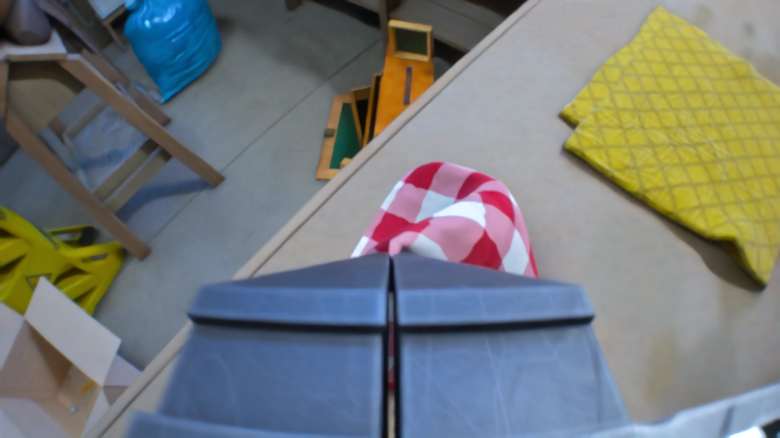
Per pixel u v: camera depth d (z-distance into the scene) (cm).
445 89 34.6
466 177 26.0
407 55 125.3
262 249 28.5
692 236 25.3
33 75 68.8
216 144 153.4
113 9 182.9
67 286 107.9
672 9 39.4
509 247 18.2
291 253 28.2
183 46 156.4
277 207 135.2
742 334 21.0
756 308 21.7
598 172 28.9
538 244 26.6
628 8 39.5
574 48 36.2
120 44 198.6
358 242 28.1
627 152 28.3
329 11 191.7
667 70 32.8
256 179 142.2
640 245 25.6
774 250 22.8
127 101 92.7
